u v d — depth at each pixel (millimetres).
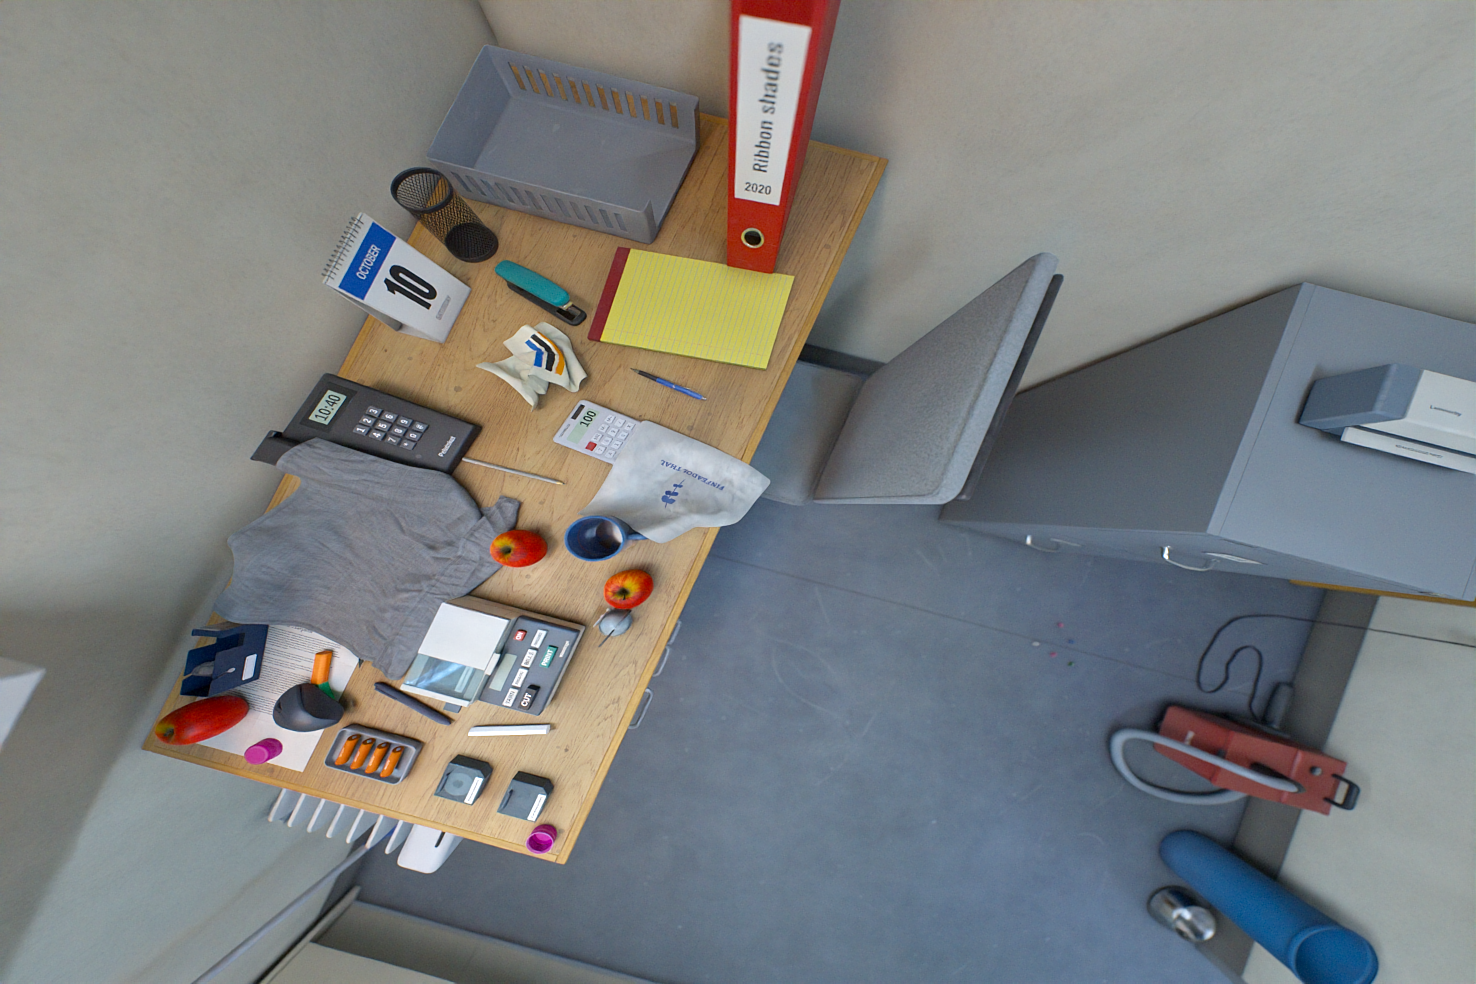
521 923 1198
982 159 539
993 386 380
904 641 1247
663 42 499
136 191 332
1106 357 895
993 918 1202
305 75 393
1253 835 1183
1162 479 650
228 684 481
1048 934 1200
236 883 769
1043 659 1245
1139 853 1213
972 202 605
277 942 979
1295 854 1104
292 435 462
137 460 399
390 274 457
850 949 1196
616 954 1194
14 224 290
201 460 446
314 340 499
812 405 812
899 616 1252
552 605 522
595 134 554
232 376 440
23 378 320
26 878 460
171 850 614
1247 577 1261
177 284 374
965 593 1256
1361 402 511
